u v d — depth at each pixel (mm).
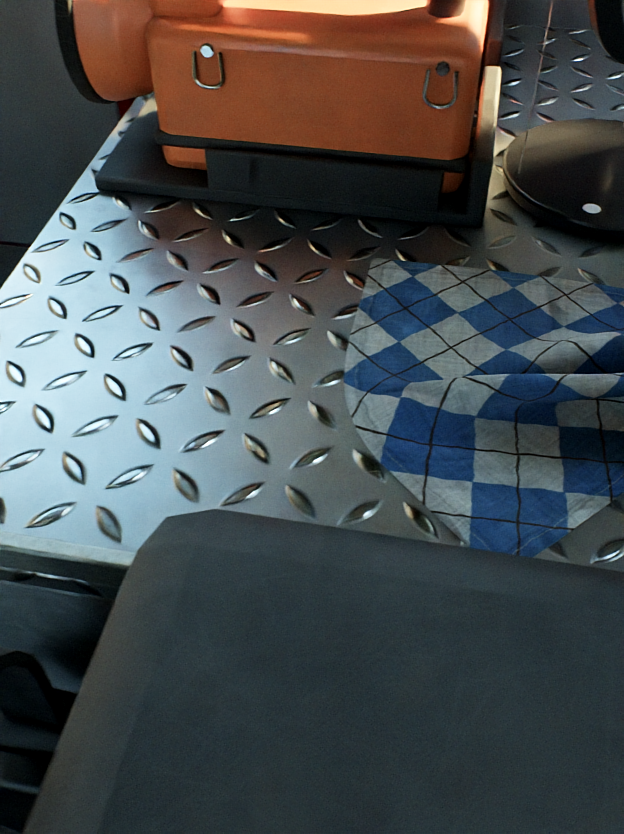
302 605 252
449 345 521
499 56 711
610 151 656
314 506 438
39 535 426
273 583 257
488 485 445
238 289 562
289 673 237
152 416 483
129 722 228
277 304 551
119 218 621
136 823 210
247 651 241
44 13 947
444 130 573
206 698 232
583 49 814
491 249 591
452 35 545
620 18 547
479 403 468
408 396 469
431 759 220
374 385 492
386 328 532
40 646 473
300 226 612
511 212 623
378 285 562
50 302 554
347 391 493
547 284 562
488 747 222
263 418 481
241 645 243
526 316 539
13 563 407
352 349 519
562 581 262
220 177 617
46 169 1104
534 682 234
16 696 374
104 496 443
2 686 368
